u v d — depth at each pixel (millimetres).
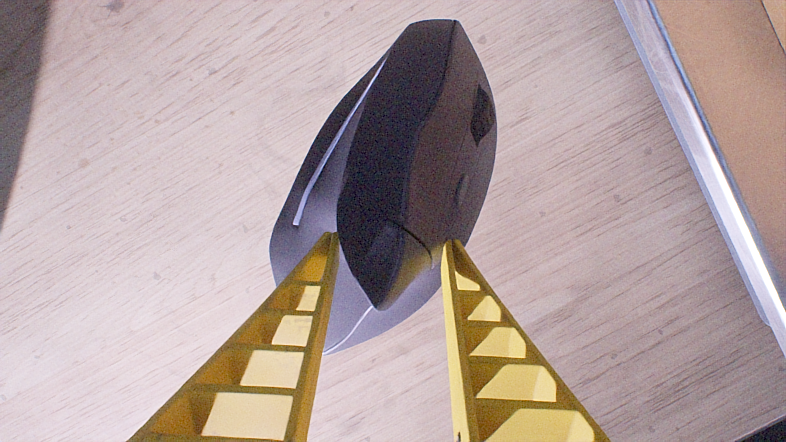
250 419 106
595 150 330
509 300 339
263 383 117
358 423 345
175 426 101
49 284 327
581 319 342
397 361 341
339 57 317
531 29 320
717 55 264
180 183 323
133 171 321
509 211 332
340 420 345
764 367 351
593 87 325
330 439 346
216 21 312
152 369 336
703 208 337
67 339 331
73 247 325
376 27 316
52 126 316
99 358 334
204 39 313
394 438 347
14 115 314
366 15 315
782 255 277
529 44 321
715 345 348
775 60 265
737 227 281
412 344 340
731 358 350
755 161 271
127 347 333
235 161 322
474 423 99
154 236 326
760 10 262
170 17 311
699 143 275
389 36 317
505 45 320
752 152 270
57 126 316
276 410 104
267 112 319
